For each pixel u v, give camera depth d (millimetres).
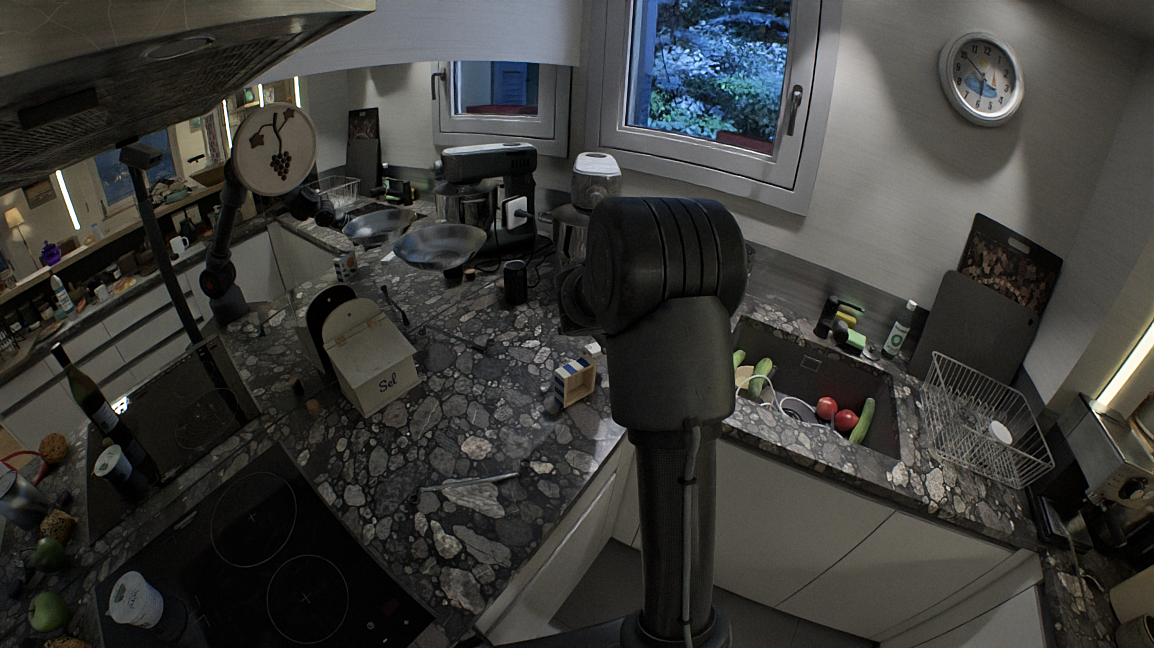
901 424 750
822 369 1052
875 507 654
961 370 801
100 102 133
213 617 316
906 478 617
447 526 562
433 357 908
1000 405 677
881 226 885
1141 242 241
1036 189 516
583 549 966
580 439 736
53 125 110
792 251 1090
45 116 71
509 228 1167
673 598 274
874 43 646
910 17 542
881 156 796
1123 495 227
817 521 767
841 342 853
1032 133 463
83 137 192
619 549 1378
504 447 709
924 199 768
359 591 438
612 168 986
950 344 810
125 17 65
